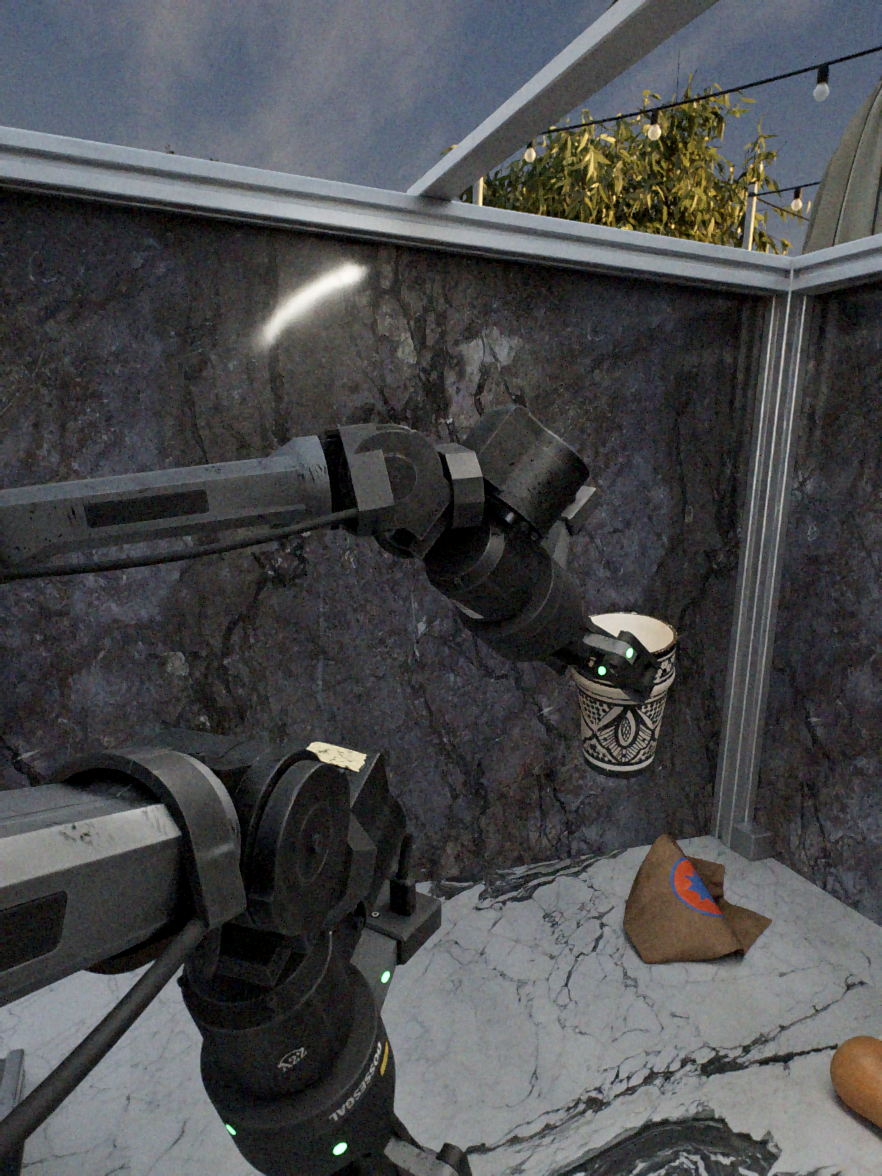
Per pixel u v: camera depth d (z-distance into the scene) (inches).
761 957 33.47
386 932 14.85
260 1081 11.78
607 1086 26.20
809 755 39.64
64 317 28.77
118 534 16.49
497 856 39.56
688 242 35.65
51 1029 27.73
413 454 17.61
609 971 32.13
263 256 30.82
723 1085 26.44
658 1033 28.74
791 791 40.78
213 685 33.02
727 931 32.92
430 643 36.23
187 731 11.04
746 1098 25.94
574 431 36.99
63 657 30.75
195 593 32.11
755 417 40.37
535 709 38.87
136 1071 26.02
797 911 37.07
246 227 30.43
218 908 8.30
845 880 37.81
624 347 37.17
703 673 42.25
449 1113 24.86
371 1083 12.71
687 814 43.56
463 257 33.67
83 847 7.04
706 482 40.17
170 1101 24.89
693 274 36.03
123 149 27.17
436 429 34.56
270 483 17.21
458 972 31.69
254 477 17.09
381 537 17.87
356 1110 12.48
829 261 36.03
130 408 30.07
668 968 32.48
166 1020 28.39
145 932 7.92
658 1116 25.08
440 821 38.04
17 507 15.83
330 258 31.73
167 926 8.46
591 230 33.87
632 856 41.64
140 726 32.24
